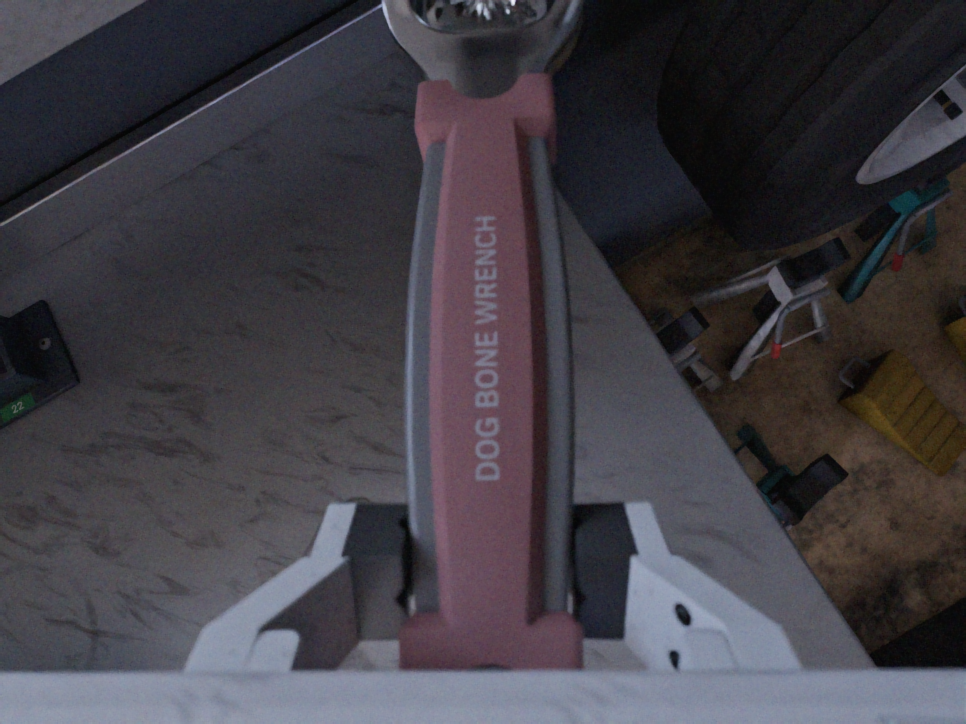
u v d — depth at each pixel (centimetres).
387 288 44.6
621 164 89.3
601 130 78.1
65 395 45.4
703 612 10.2
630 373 41.8
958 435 120.7
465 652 11.3
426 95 15.1
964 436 120.6
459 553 11.8
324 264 45.4
